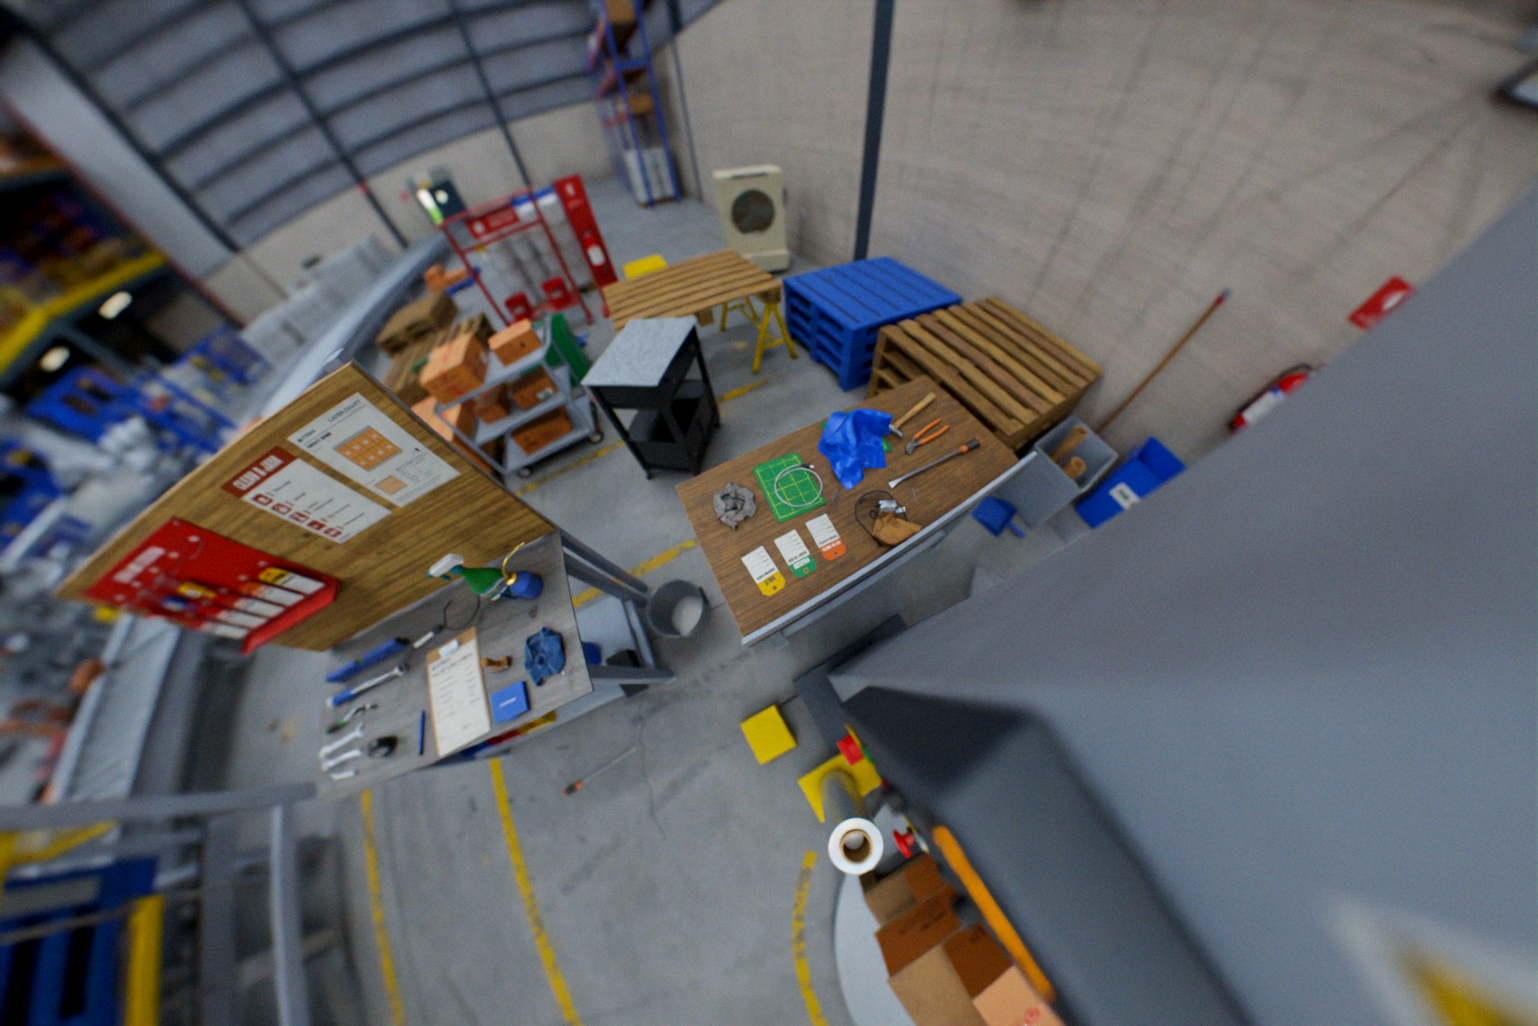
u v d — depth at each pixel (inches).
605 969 28.82
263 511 14.93
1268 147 22.08
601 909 34.50
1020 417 55.84
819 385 102.39
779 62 96.95
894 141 82.52
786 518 40.42
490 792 43.32
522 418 72.95
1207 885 2.17
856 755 15.94
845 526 39.75
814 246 150.01
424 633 31.12
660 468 80.02
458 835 37.83
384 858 32.15
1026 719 5.14
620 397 59.20
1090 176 47.80
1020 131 53.63
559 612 33.68
